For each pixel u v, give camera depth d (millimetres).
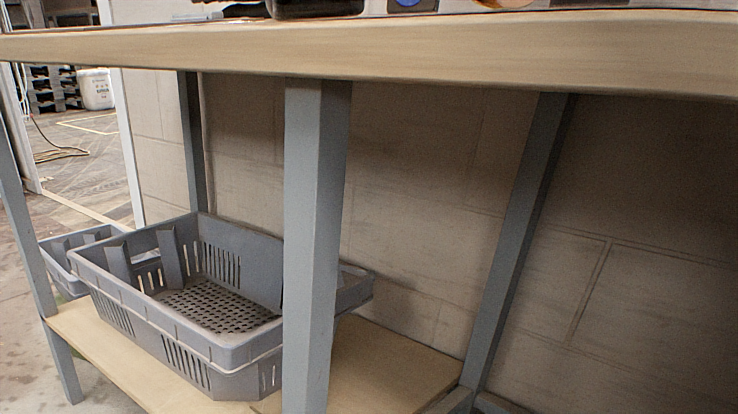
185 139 1336
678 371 762
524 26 234
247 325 1177
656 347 771
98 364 1082
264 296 1234
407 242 1032
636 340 788
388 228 1053
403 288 1089
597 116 706
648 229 716
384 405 925
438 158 907
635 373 809
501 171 834
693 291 707
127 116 1617
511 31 239
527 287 883
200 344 837
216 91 1269
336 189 429
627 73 214
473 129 839
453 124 861
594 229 767
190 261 1369
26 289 2100
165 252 1295
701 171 647
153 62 455
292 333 518
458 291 990
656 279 734
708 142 630
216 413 928
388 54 289
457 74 265
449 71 268
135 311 987
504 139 810
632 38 207
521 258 817
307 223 435
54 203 3110
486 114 814
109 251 1193
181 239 1325
